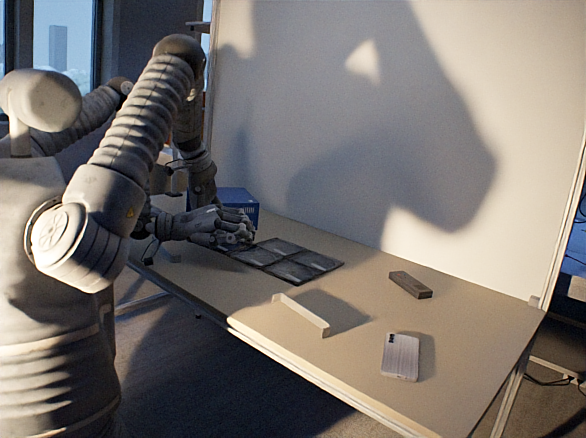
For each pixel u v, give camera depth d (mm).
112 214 688
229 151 2081
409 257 1552
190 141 1283
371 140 1584
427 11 1377
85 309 802
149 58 3798
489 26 1261
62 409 811
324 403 1832
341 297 1218
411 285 1286
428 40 1391
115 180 700
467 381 889
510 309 1241
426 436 747
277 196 1922
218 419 1673
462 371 923
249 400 1802
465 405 813
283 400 1825
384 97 1525
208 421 1656
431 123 1429
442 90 1388
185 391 1808
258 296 1173
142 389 1783
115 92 1275
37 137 1107
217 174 2161
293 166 1839
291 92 1790
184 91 858
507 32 1231
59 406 803
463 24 1310
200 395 1795
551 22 1149
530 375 2144
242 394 1833
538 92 1203
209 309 1104
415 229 1522
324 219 1774
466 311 1206
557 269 1209
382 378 878
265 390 1875
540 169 1231
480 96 1313
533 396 1975
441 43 1365
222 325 1095
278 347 959
